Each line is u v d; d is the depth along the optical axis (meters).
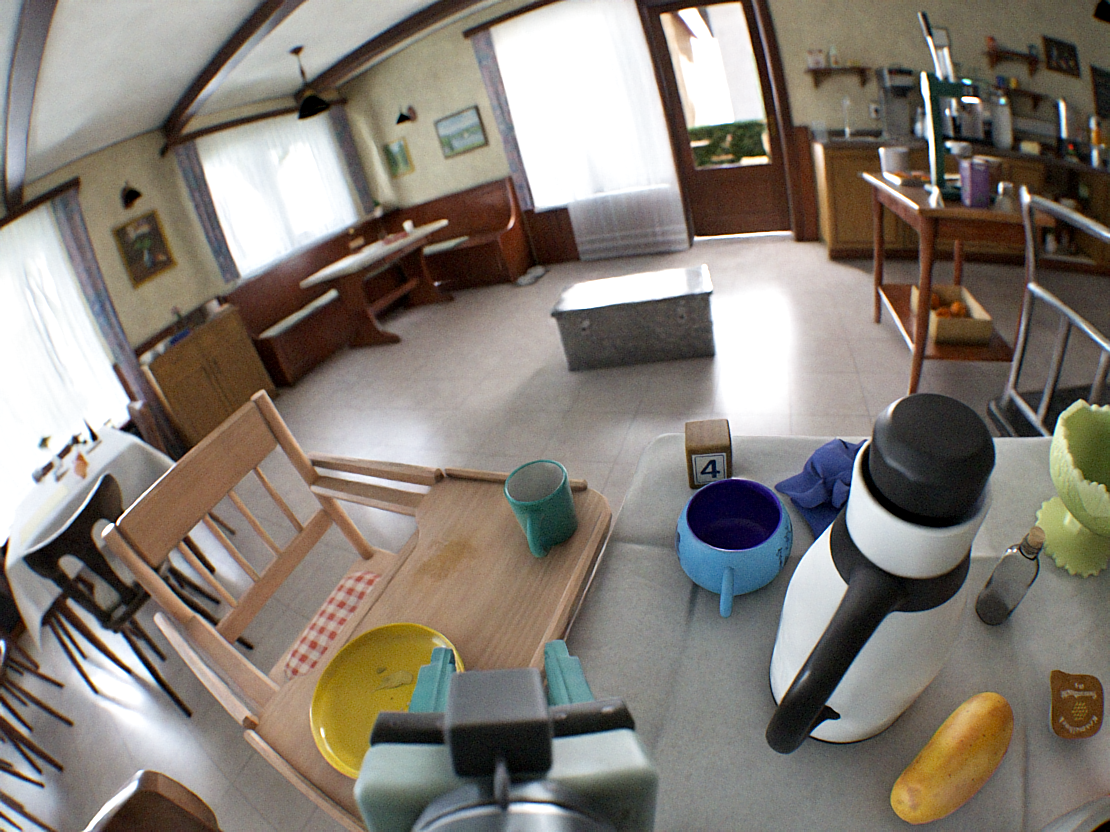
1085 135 1.527
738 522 0.435
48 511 1.046
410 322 4.134
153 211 2.590
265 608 1.477
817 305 2.428
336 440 2.515
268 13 1.674
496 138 3.994
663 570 0.422
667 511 0.486
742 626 0.347
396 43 3.148
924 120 2.265
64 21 0.590
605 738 0.128
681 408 1.938
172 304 2.903
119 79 1.387
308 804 0.804
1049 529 0.269
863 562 0.180
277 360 3.464
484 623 0.403
